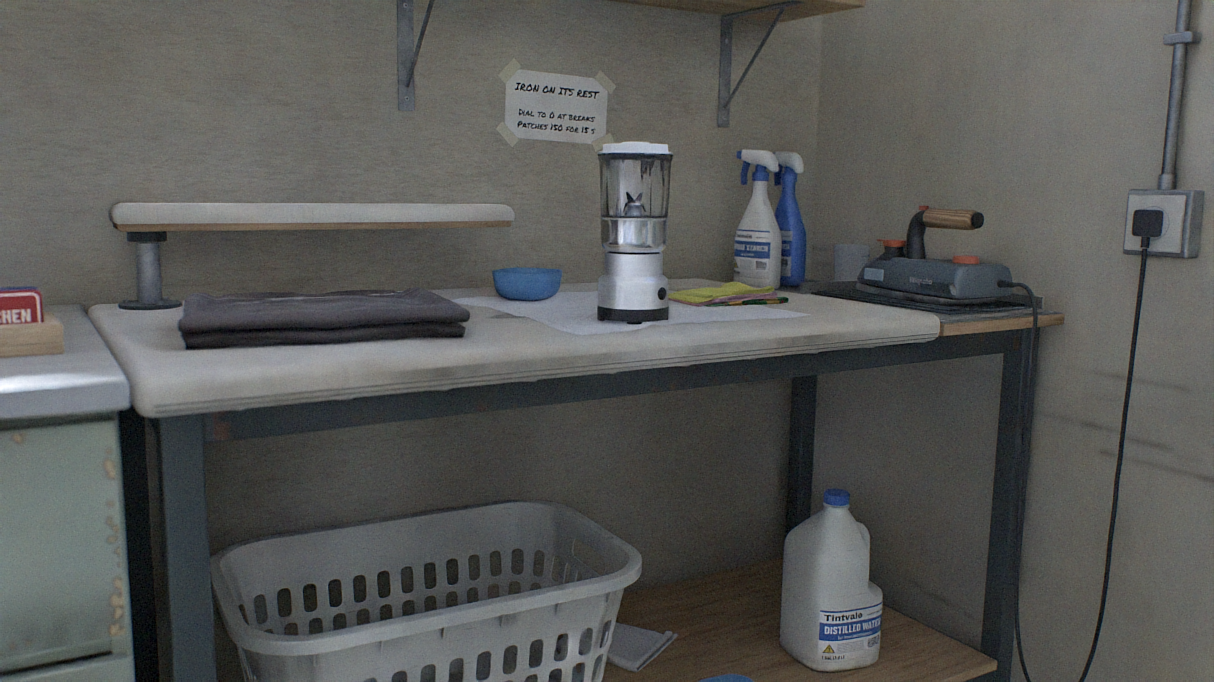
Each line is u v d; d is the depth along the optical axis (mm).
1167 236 1464
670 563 2094
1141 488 1568
